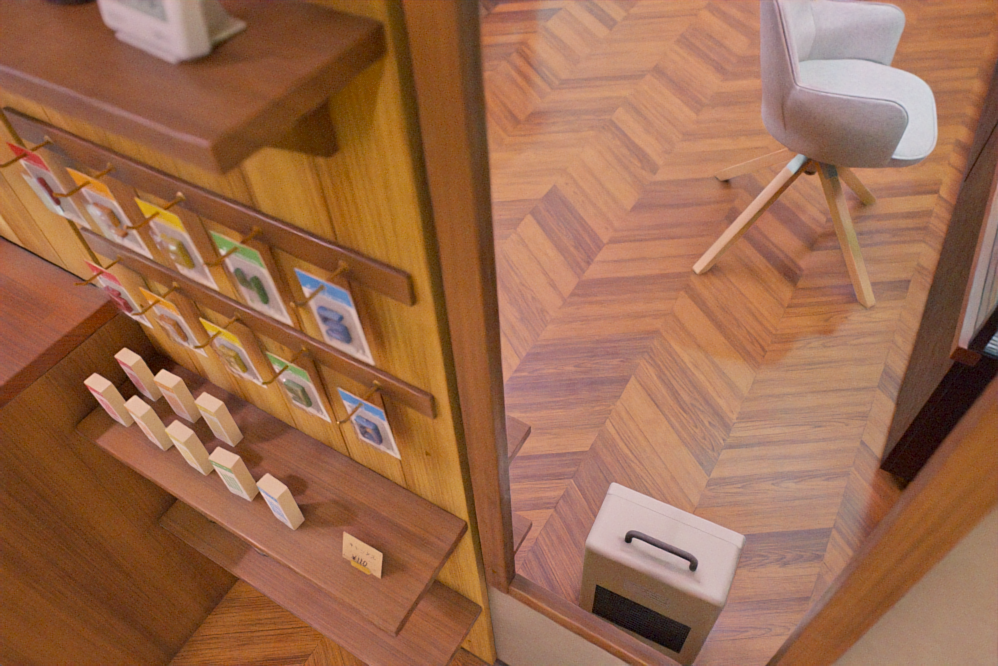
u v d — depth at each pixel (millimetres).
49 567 1179
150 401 1135
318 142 542
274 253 742
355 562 942
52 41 451
